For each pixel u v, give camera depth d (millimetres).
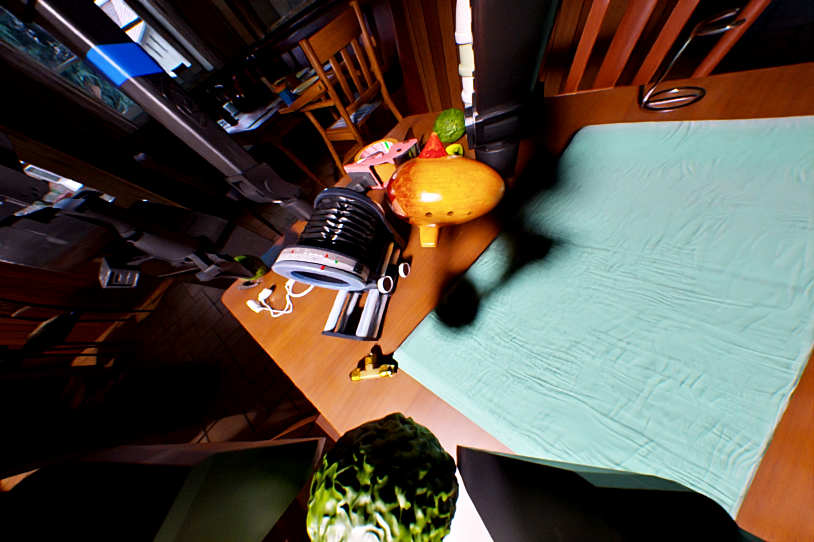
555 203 254
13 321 1791
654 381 154
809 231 164
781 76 239
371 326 250
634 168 240
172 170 1395
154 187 1937
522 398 174
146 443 1259
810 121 187
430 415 200
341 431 221
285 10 1491
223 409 1179
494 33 127
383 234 275
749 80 251
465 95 316
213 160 306
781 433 129
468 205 231
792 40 1043
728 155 207
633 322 175
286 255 170
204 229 849
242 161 316
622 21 410
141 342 1863
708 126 216
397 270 275
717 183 204
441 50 1299
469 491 79
